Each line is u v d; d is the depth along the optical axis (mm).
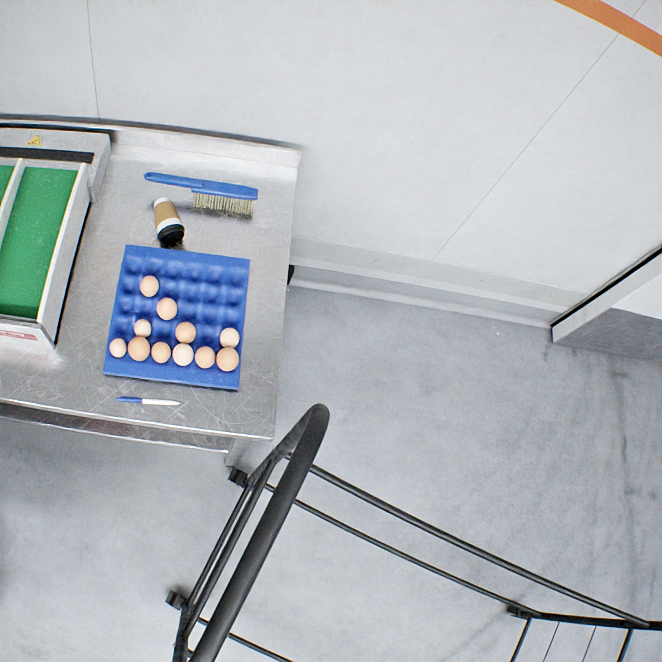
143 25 1039
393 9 1003
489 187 1565
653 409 2469
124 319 1157
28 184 1116
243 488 1874
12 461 1708
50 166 1168
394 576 1919
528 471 2185
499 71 1136
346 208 1727
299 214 1771
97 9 978
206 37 1087
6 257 1069
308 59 1154
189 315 1214
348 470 2010
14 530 1632
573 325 2253
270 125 1375
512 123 1297
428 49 1101
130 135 1286
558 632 1982
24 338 1053
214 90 1251
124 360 1124
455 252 1936
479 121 1306
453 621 1909
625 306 1988
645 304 1955
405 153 1456
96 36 1054
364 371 2150
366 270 2105
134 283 1194
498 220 1723
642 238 1712
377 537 1954
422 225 1790
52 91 1209
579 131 1283
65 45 1066
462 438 2160
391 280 2170
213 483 1878
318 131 1393
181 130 1392
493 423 2215
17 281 1065
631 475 2312
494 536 2059
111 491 1776
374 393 2131
